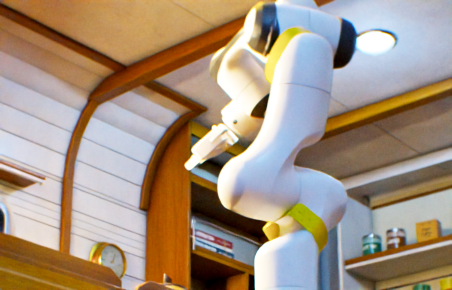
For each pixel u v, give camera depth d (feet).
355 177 16.115
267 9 6.499
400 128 14.576
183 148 14.181
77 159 13.491
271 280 6.085
